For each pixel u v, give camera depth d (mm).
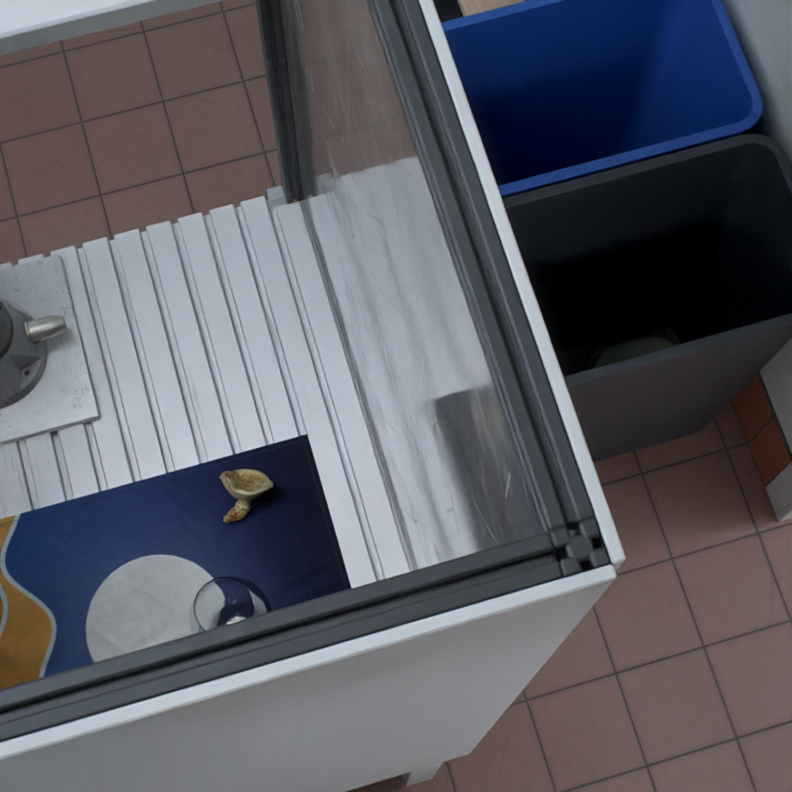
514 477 768
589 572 587
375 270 1165
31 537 1626
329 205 1415
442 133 651
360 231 1196
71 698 574
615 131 2427
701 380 2080
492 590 584
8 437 1650
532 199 1917
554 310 2323
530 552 589
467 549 1066
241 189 2598
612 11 2074
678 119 2250
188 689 572
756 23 1982
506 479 796
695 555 2403
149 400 1689
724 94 2053
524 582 585
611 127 2409
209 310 1711
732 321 2251
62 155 2615
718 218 2152
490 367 627
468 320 776
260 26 1401
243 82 2663
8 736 565
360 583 1614
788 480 2318
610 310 2399
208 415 1672
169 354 1694
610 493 2434
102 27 657
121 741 619
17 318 1625
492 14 2001
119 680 577
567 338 2467
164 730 626
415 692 782
